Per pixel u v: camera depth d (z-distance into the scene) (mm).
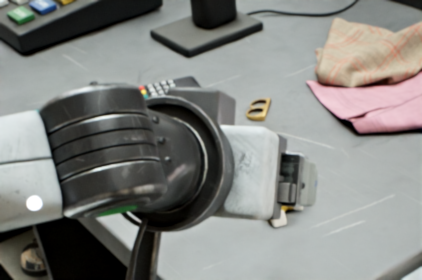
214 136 366
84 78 893
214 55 908
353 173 677
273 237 614
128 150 297
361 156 698
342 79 797
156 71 889
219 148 366
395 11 955
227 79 854
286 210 642
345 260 582
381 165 682
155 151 310
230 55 904
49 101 299
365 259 581
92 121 294
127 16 1016
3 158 292
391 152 698
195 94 406
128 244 627
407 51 830
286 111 781
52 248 1059
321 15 966
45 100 857
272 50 903
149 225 381
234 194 394
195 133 374
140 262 392
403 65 819
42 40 961
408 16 939
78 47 968
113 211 313
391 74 773
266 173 393
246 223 633
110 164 296
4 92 883
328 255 589
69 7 974
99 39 983
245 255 599
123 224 650
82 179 295
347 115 738
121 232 641
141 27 1001
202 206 375
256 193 391
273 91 819
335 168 686
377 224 614
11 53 973
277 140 409
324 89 803
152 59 917
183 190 355
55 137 299
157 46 947
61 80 895
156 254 390
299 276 573
